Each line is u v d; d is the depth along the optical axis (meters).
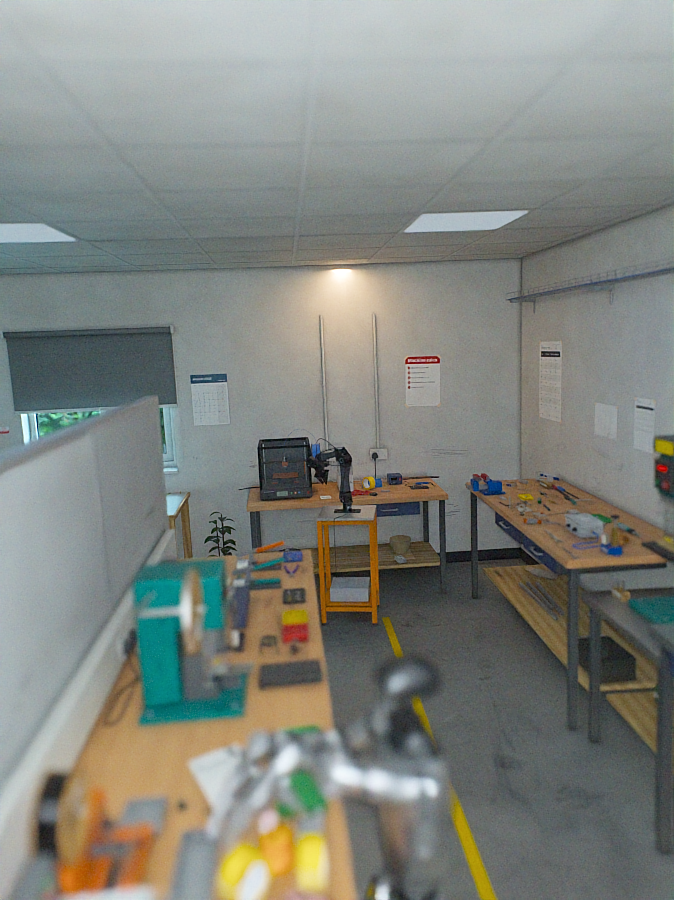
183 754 1.900
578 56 1.501
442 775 1.371
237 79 1.543
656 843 2.607
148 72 1.488
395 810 1.378
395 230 3.797
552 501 4.271
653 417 3.659
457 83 1.625
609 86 1.697
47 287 5.247
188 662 2.116
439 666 4.054
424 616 4.778
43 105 1.666
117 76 1.504
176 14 1.236
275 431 5.570
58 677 1.873
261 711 2.099
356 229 3.703
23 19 1.240
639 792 2.915
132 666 2.350
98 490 2.326
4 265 4.692
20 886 1.077
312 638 2.591
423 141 2.089
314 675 2.245
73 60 1.416
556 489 4.595
